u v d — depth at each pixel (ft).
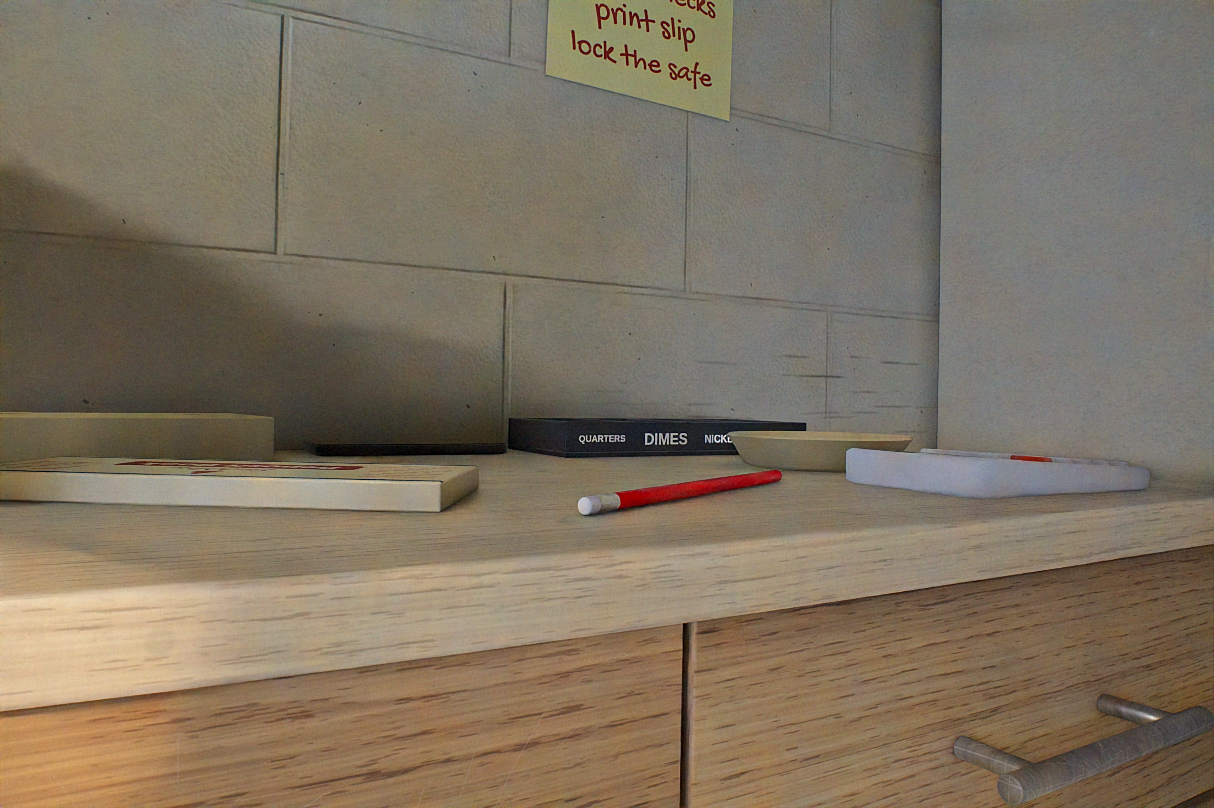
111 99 2.112
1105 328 3.022
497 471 1.771
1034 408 3.255
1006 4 3.367
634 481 1.608
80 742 0.678
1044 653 1.314
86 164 2.087
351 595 0.737
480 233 2.609
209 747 0.726
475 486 1.380
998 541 1.175
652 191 2.916
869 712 1.123
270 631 0.704
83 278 2.088
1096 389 3.047
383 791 0.802
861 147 3.407
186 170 2.201
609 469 1.873
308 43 2.349
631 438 2.297
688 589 0.914
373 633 0.747
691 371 3.004
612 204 2.838
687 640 0.990
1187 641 1.536
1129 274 2.950
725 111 3.059
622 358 2.864
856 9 3.389
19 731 0.656
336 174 2.393
